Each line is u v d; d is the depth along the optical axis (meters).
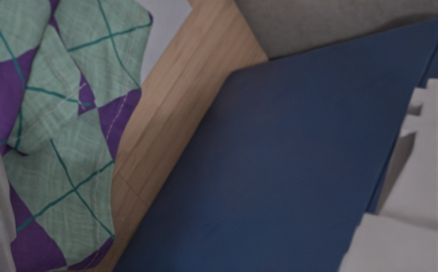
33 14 0.236
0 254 0.089
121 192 0.292
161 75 0.305
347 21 0.326
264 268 0.223
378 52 0.261
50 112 0.252
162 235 0.278
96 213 0.274
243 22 0.345
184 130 0.318
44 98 0.251
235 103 0.310
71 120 0.258
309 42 0.349
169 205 0.290
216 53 0.331
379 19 0.315
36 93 0.249
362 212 0.210
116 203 0.290
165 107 0.308
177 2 0.309
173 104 0.312
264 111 0.289
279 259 0.221
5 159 0.246
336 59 0.278
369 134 0.232
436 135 0.086
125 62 0.285
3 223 0.098
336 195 0.223
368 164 0.223
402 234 0.056
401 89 0.237
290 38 0.354
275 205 0.241
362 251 0.055
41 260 0.248
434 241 0.055
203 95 0.326
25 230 0.247
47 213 0.255
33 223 0.250
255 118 0.290
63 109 0.256
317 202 0.227
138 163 0.298
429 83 0.099
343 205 0.218
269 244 0.229
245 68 0.327
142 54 0.293
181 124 0.316
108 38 0.279
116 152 0.286
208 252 0.249
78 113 0.260
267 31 0.358
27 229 0.248
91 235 0.265
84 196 0.272
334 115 0.253
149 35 0.296
